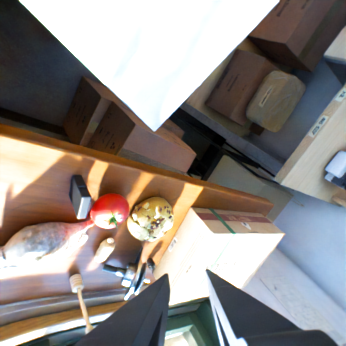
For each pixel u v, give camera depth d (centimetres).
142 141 90.3
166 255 59.4
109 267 50.8
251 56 116.9
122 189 43.7
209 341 77.1
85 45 33.2
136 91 39.7
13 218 36.8
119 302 58.7
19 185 34.7
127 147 88.5
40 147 33.4
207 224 52.3
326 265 120.3
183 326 76.8
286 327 7.7
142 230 46.3
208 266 56.0
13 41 102.9
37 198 37.0
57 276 47.1
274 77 109.3
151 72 39.3
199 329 79.0
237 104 116.9
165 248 59.4
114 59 35.8
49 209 38.9
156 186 47.4
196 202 56.1
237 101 117.0
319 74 141.4
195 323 80.2
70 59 114.6
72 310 51.8
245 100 117.9
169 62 39.9
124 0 32.8
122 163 41.7
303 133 140.5
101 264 51.3
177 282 55.4
